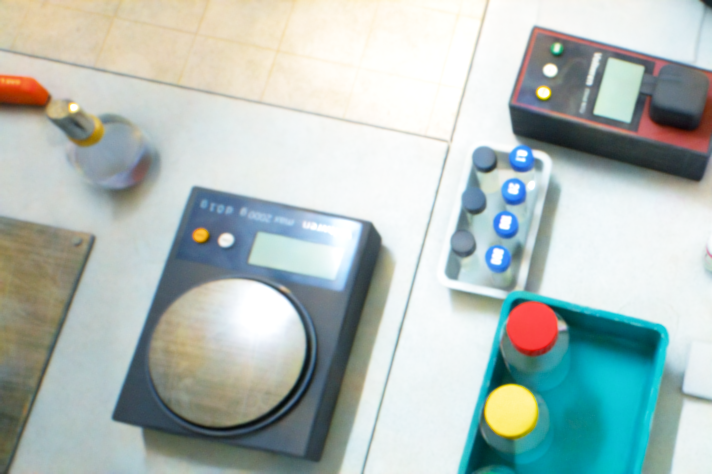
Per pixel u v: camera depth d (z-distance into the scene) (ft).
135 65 5.807
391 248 2.585
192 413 2.213
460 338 2.530
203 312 2.282
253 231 2.395
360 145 2.663
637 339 2.521
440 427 2.459
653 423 2.507
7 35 5.795
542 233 2.632
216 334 2.270
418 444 2.443
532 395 2.068
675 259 2.642
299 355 2.271
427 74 5.949
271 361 2.262
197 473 2.379
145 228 2.545
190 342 2.259
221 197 2.414
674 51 2.823
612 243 2.641
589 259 2.622
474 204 2.413
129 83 2.659
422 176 2.651
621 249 2.638
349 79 5.896
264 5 5.993
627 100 2.552
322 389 2.300
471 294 2.567
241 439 2.250
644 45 2.820
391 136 2.678
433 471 2.427
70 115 2.289
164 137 2.622
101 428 2.391
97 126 2.392
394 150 2.667
